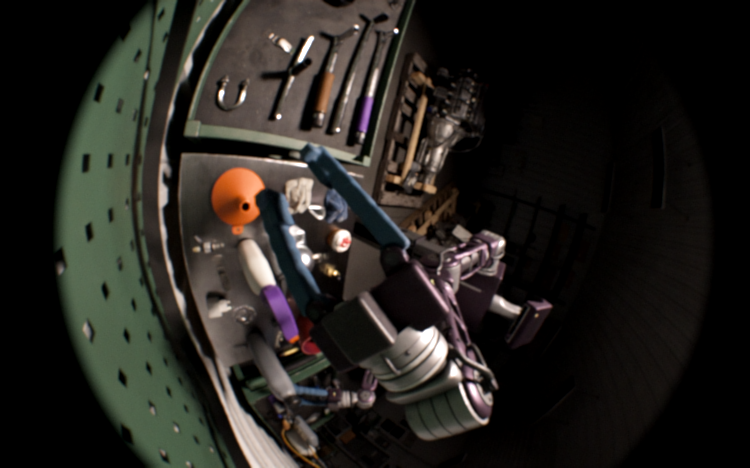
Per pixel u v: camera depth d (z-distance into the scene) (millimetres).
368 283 2425
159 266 81
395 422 5456
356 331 94
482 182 5549
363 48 367
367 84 450
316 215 476
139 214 73
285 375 328
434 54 1814
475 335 5598
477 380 111
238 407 359
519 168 4669
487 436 3342
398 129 1879
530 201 4616
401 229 1117
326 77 336
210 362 321
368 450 4240
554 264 4208
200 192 238
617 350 1054
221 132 243
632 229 1596
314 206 473
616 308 1587
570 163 3583
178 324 95
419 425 97
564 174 3783
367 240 1225
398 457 3966
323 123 387
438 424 91
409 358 102
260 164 324
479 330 5834
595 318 2221
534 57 3263
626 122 1395
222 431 71
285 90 293
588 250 3434
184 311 242
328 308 137
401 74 1549
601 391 875
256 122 292
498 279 576
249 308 387
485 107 1515
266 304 256
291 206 408
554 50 2624
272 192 154
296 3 179
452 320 195
